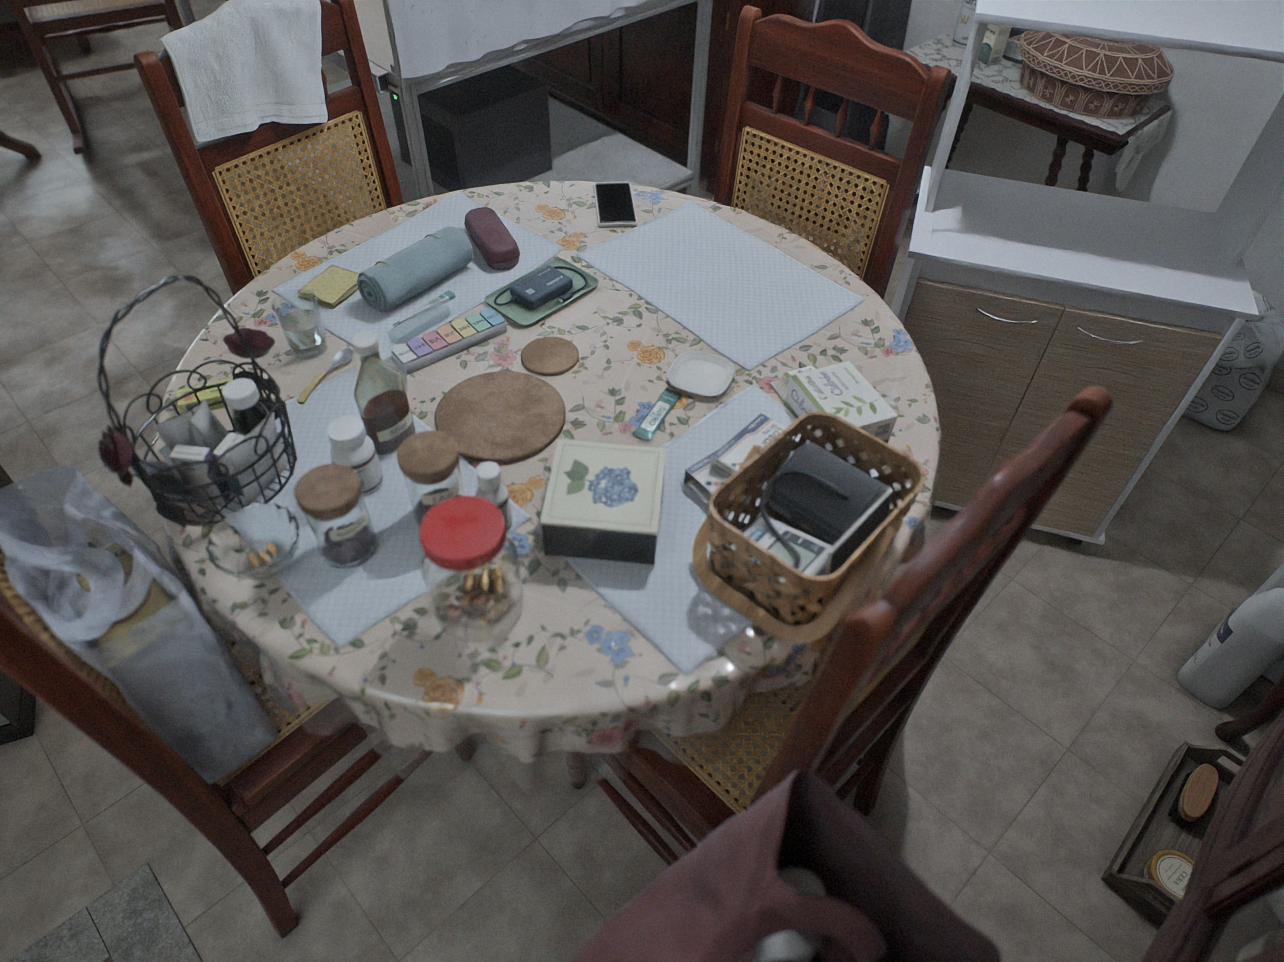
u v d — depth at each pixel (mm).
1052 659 1916
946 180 1877
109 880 1565
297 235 2998
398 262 1441
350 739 1344
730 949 743
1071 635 1959
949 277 1718
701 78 2672
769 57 1596
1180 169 2436
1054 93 2273
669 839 1635
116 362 2527
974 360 1818
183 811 1124
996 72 2438
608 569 1115
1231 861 1072
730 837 816
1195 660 1822
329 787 1406
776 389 1354
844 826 833
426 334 1394
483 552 937
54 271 2826
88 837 1616
